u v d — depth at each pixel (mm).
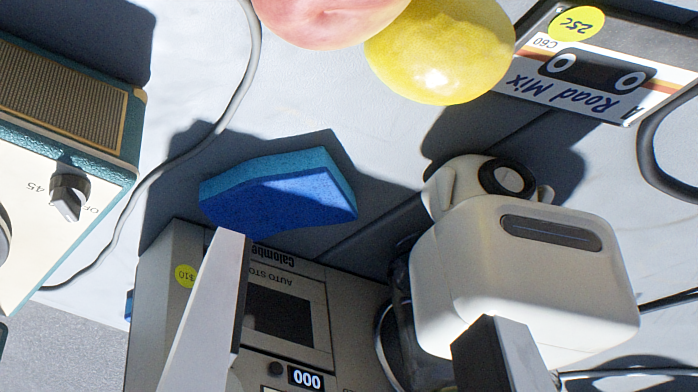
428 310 366
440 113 380
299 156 427
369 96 381
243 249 130
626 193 399
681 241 423
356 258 522
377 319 510
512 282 319
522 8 315
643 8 302
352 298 519
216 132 428
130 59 399
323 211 440
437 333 358
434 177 409
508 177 377
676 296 470
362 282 532
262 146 438
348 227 490
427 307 368
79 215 365
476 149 397
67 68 389
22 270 476
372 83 373
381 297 527
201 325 113
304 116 406
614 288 318
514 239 331
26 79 370
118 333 2520
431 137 397
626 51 309
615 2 302
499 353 115
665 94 325
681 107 340
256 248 525
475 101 367
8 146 354
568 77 329
